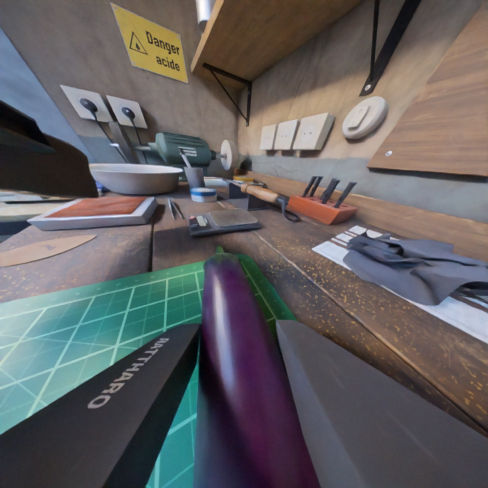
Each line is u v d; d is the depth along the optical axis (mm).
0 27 310
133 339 82
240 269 102
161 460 50
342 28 255
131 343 80
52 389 63
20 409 57
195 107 542
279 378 51
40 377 65
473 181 193
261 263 156
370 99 236
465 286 125
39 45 341
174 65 449
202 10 293
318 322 103
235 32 302
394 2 201
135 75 431
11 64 341
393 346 93
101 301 100
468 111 172
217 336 60
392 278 150
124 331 85
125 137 422
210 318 68
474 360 89
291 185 455
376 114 236
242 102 569
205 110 562
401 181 253
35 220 163
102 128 449
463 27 167
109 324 87
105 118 447
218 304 72
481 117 167
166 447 53
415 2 185
